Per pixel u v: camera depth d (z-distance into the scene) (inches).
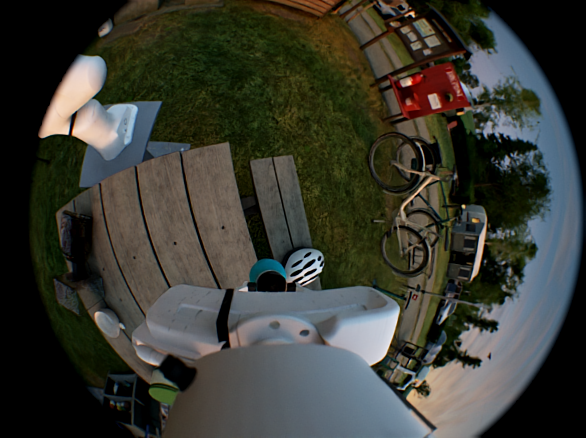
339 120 63.20
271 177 30.80
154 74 21.64
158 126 27.63
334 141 61.23
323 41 56.56
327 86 58.67
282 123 49.02
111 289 7.71
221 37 30.35
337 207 63.99
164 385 6.78
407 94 68.72
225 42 31.89
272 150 47.75
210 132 36.90
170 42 19.34
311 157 56.17
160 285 11.85
